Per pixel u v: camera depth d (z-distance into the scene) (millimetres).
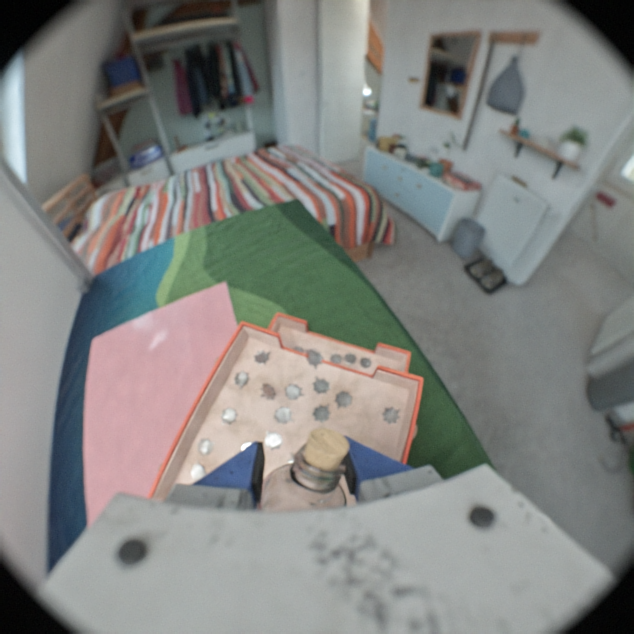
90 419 299
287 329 407
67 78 671
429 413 329
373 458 76
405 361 337
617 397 658
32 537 132
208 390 236
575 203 795
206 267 539
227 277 514
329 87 1946
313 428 238
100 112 1292
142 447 286
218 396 257
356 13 1246
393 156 1794
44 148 789
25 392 236
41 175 871
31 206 285
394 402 253
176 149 2339
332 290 483
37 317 314
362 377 273
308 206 1084
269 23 1373
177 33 1072
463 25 710
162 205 1189
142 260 580
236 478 64
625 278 1658
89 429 287
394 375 244
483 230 1470
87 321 446
